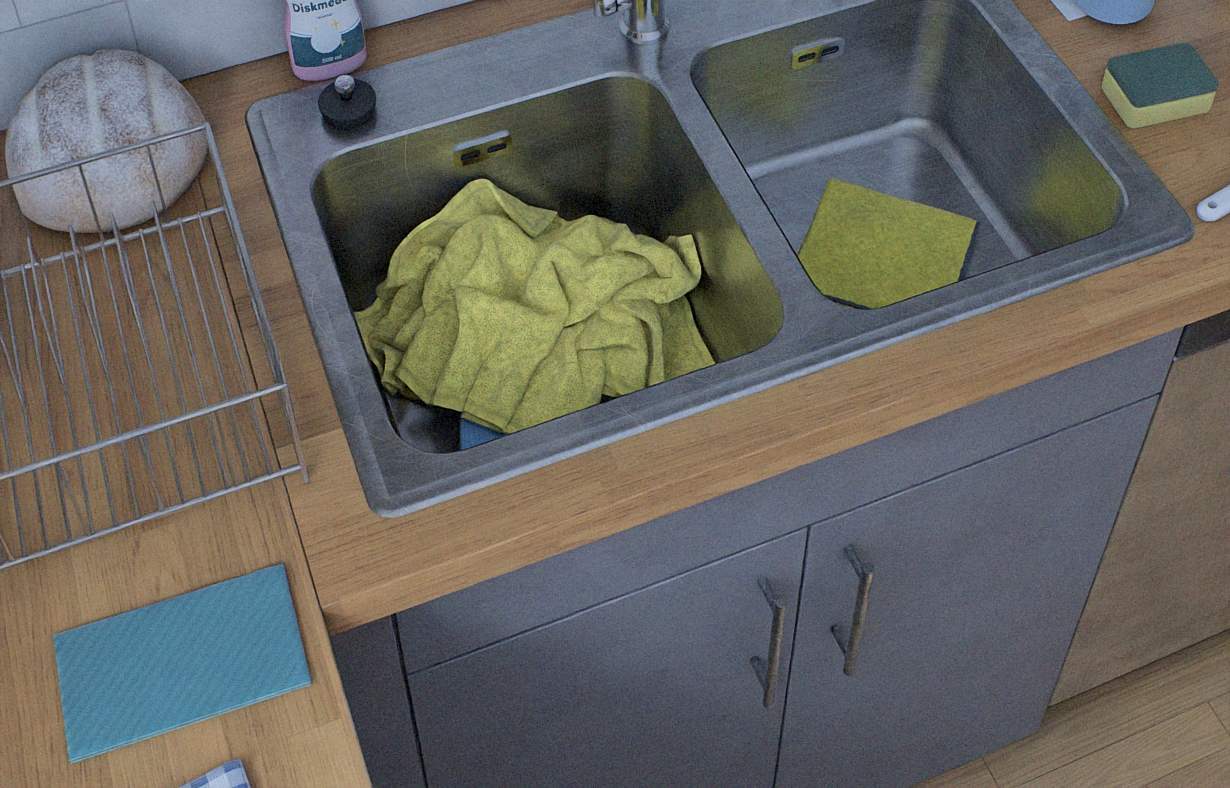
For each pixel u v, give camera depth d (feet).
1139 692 7.118
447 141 5.031
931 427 4.682
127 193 4.585
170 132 4.422
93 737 3.657
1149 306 4.498
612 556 4.476
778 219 5.472
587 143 5.260
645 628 4.808
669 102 5.038
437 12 5.329
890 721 5.962
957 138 5.638
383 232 5.159
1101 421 5.063
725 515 4.563
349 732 3.686
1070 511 5.395
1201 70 4.970
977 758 6.925
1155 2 5.355
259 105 5.021
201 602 3.881
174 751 3.656
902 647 5.582
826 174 5.610
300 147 4.907
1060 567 5.655
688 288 5.017
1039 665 6.164
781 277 4.559
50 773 3.620
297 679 3.752
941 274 5.265
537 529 4.036
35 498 4.100
